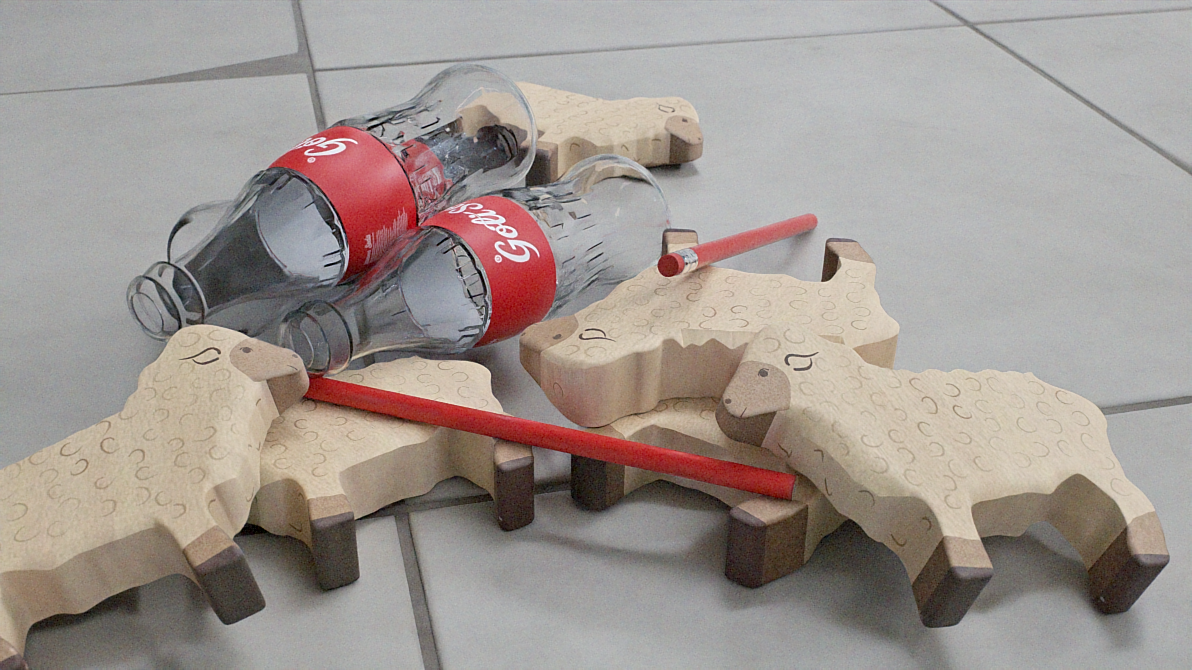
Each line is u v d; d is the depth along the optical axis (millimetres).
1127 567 378
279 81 751
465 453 436
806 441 389
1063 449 400
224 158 661
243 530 421
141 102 722
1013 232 601
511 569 405
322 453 412
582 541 416
